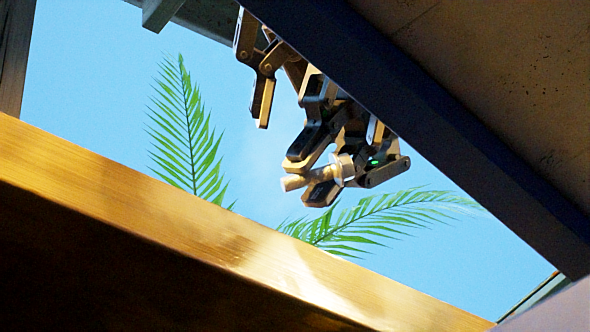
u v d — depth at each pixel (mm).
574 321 126
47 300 889
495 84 766
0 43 2074
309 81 991
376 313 943
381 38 728
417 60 750
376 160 1050
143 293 889
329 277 938
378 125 960
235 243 901
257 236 920
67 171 849
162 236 863
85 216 836
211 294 893
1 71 2034
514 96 773
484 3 724
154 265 870
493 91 769
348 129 1025
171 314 905
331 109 1003
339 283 940
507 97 773
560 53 752
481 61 753
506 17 732
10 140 836
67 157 857
